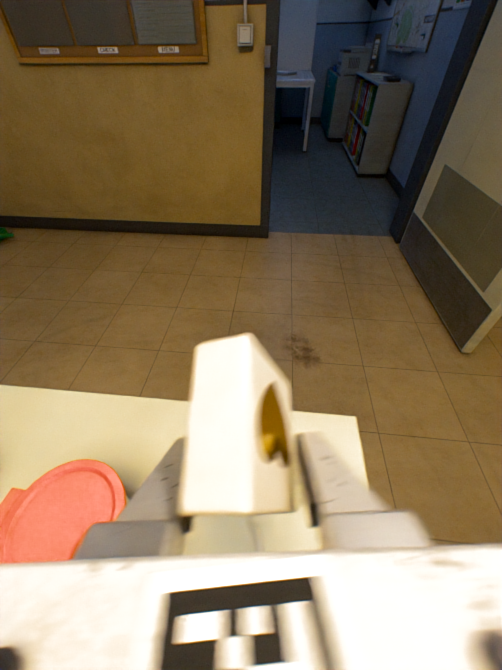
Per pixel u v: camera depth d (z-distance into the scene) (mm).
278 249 2130
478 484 1003
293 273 1911
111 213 2249
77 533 232
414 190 1925
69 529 234
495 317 1237
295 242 2199
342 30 4323
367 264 1974
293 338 1499
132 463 336
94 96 1738
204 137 1823
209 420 75
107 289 1814
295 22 3954
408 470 1038
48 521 238
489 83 1303
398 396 1250
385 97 2688
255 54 1534
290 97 4925
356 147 3516
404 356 1405
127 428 366
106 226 2331
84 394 402
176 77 1634
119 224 2306
